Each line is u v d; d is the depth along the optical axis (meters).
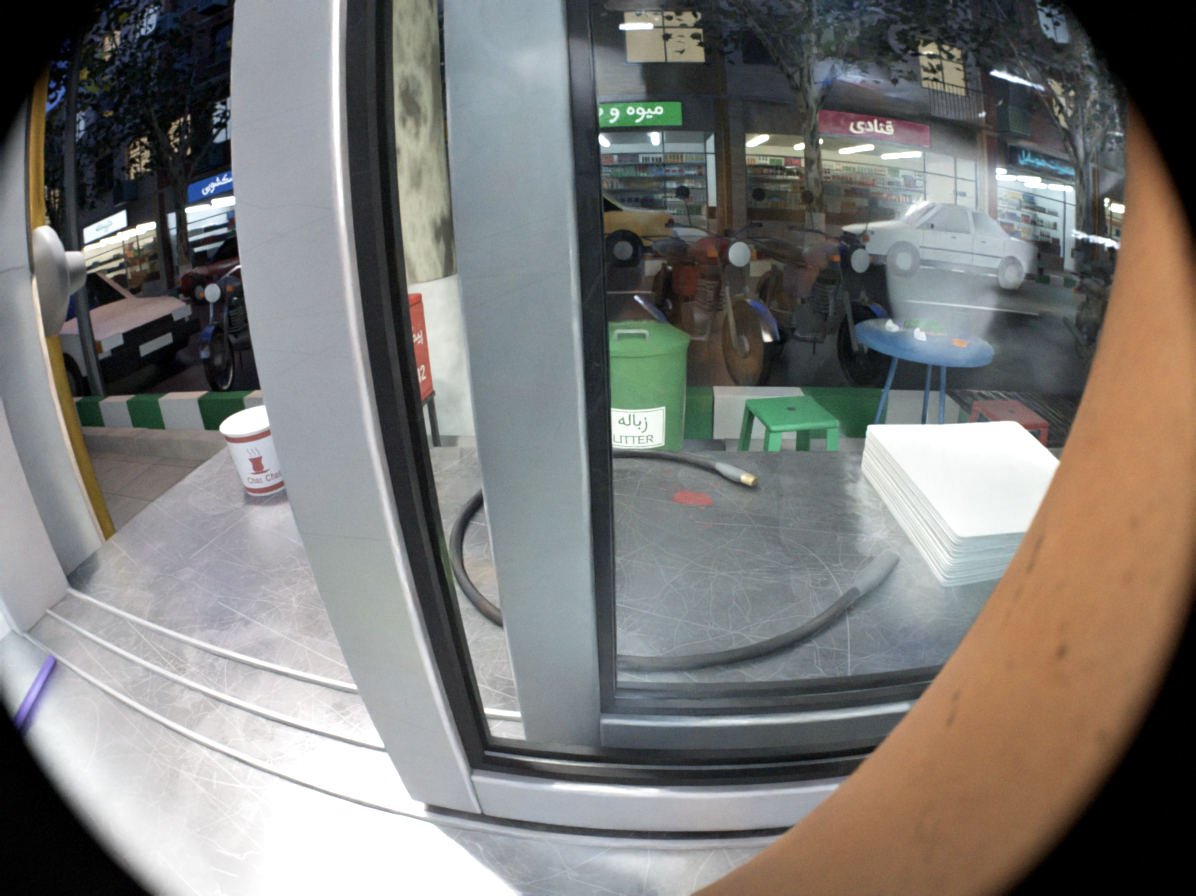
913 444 0.389
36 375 0.287
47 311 0.372
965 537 0.272
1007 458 0.356
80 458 0.449
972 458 0.363
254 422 0.461
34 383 0.285
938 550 0.296
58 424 0.313
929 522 0.311
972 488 0.323
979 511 0.294
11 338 0.256
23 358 0.271
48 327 0.384
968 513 0.293
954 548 0.278
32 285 0.272
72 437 0.437
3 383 0.251
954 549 0.279
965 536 0.272
